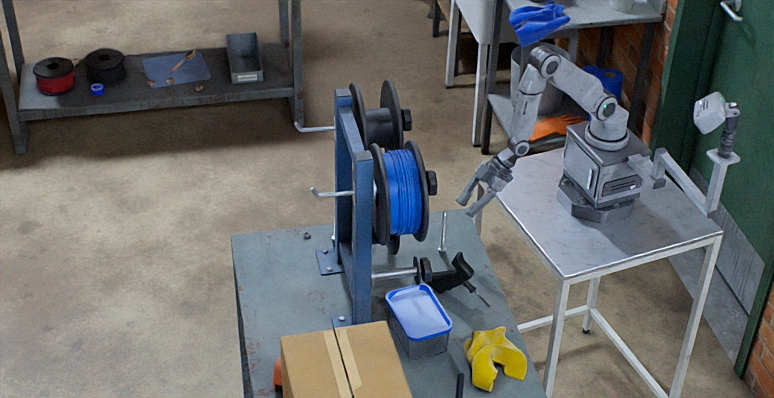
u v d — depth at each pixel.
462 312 2.898
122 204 4.608
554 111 4.648
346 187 2.876
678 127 4.369
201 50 5.197
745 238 4.090
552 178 3.355
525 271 4.332
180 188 4.703
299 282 2.975
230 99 4.927
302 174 4.802
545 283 4.279
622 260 3.062
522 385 2.699
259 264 3.030
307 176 4.792
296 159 4.889
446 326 2.749
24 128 4.959
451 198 4.692
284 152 4.929
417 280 2.757
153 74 5.015
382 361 2.368
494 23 4.553
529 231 3.151
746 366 3.865
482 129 5.110
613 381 3.881
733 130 2.606
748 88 3.958
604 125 3.064
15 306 4.110
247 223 4.527
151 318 4.077
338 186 2.869
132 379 3.836
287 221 4.544
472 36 5.370
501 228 4.540
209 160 4.868
